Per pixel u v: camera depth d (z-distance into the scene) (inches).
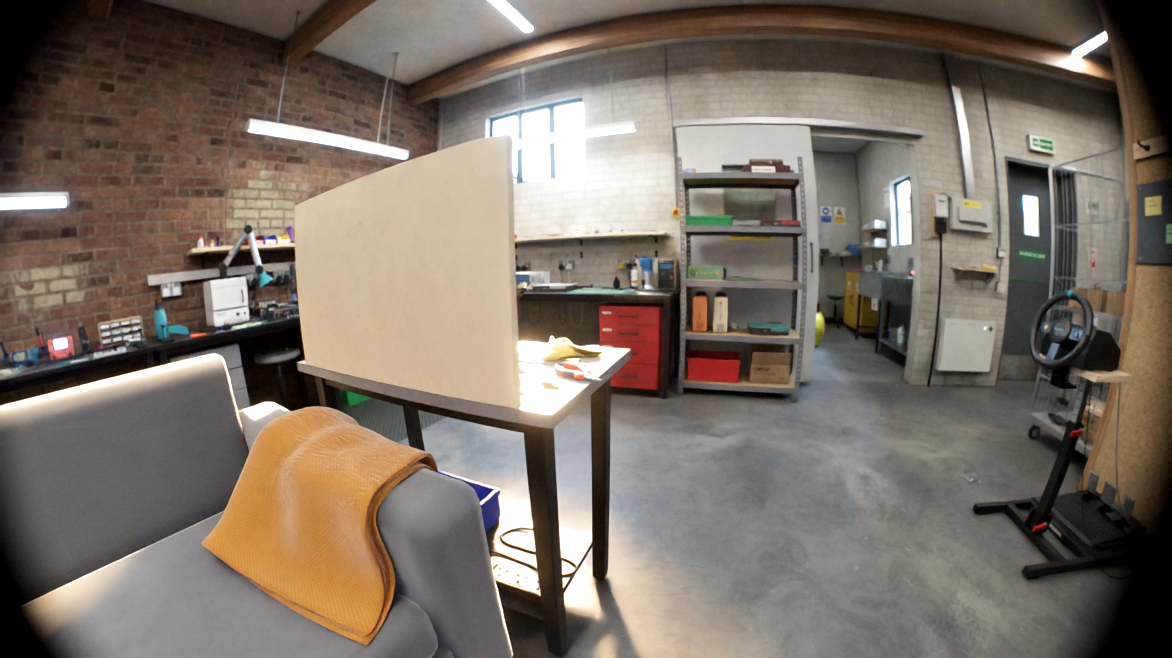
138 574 11.47
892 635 22.21
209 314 64.31
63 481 9.84
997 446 48.11
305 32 68.24
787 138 97.87
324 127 96.52
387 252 25.22
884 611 25.69
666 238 121.80
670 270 111.79
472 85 136.52
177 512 18.66
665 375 103.73
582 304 136.16
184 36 44.32
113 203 40.58
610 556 44.84
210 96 57.71
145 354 40.92
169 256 56.93
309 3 60.96
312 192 97.60
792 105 96.76
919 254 88.98
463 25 91.28
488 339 22.76
